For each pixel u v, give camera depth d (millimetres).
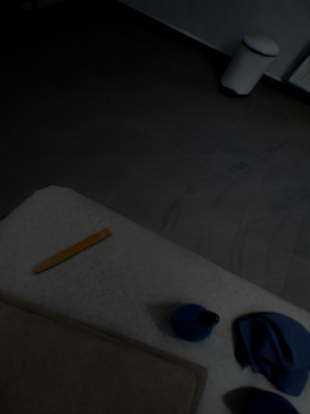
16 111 1421
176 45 2170
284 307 468
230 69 1881
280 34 1905
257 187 1570
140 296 415
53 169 1296
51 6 2018
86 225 452
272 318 415
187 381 296
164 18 2138
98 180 1325
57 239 428
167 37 2200
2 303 292
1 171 1222
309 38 1855
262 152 1742
